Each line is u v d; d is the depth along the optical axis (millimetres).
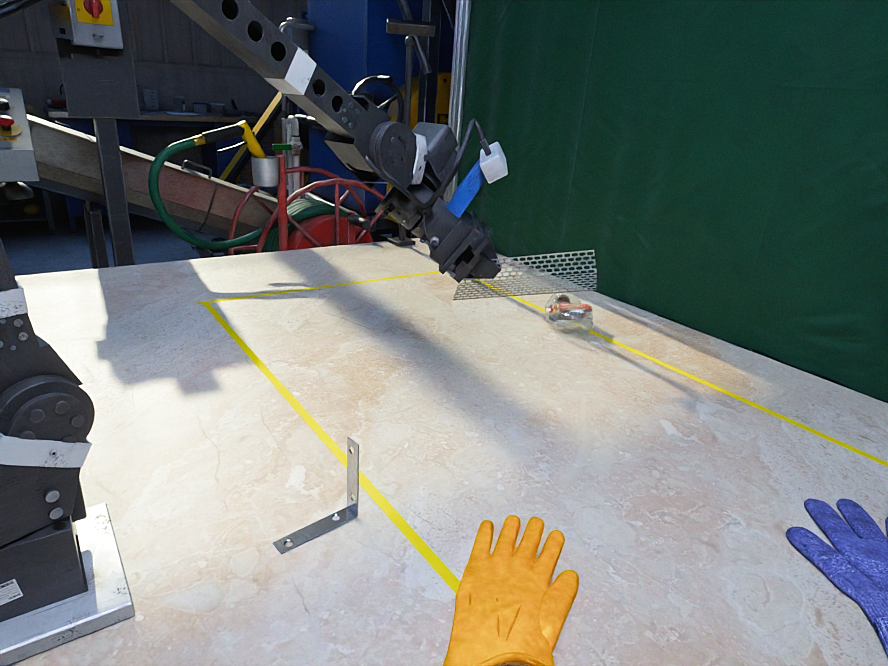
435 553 579
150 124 4392
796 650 501
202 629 482
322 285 1321
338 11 2756
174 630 480
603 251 1373
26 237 4179
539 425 817
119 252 2003
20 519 444
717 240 1146
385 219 2806
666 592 551
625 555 593
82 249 3995
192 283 1276
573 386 935
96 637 469
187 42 4794
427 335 1091
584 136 1363
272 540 581
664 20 1159
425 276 1435
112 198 1935
